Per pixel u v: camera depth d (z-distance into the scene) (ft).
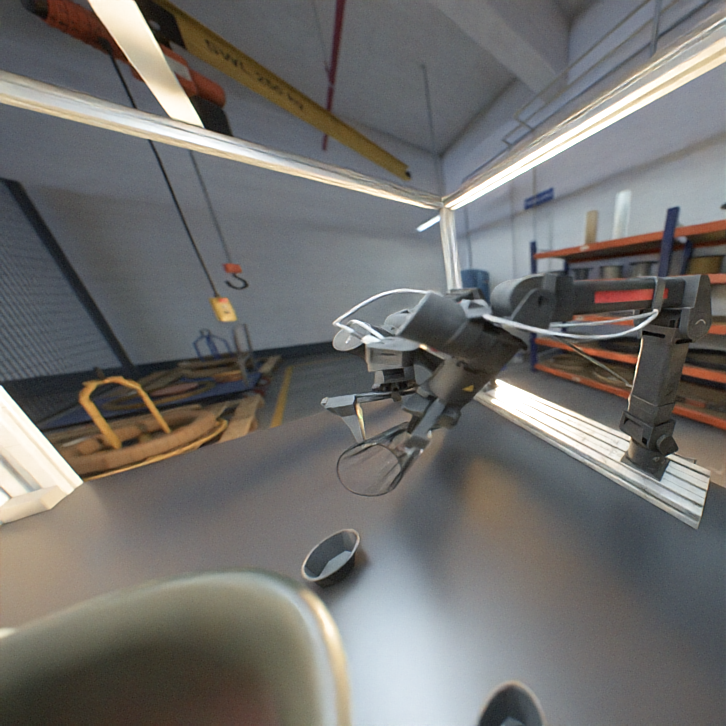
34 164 6.474
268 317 10.216
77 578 0.959
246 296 9.651
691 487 1.237
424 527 1.145
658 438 1.212
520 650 0.747
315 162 1.802
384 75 8.466
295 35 7.117
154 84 1.133
